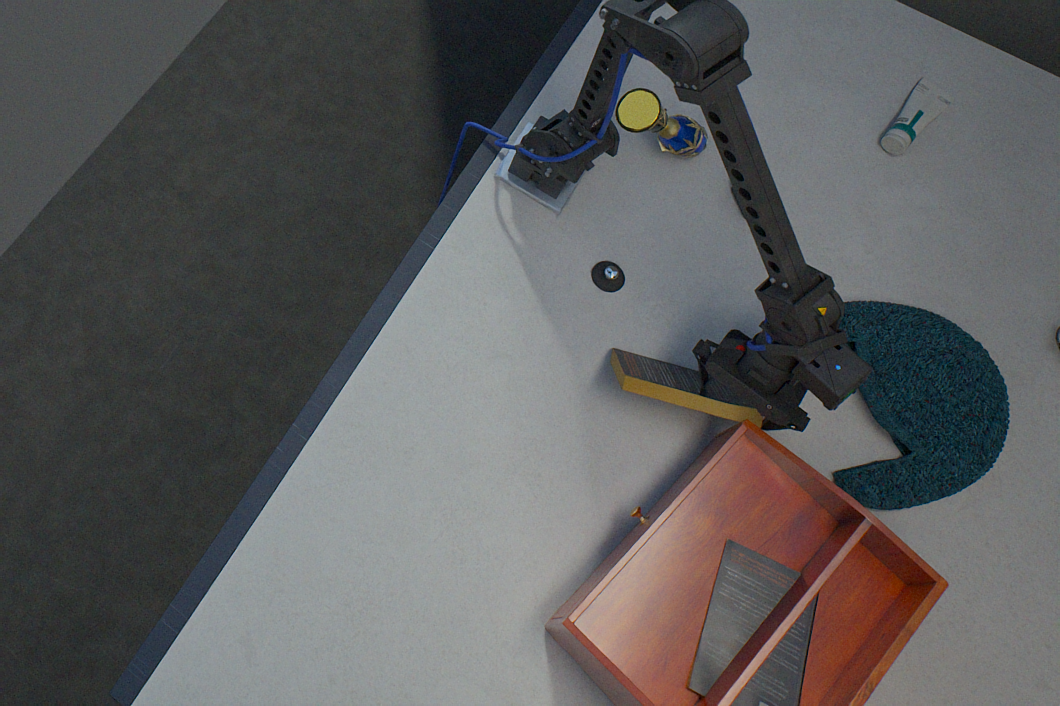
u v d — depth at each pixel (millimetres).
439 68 2780
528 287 1604
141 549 2187
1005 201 1669
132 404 2339
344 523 1436
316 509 1445
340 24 2856
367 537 1426
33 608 2133
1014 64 1799
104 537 2200
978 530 1425
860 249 1631
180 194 2598
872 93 1773
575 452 1480
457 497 1451
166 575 2162
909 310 1554
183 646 1362
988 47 1817
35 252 2525
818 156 1713
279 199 2588
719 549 1329
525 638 1362
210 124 2699
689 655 1269
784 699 1237
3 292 2475
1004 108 1755
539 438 1490
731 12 1179
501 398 1519
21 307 2456
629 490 1454
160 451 2287
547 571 1402
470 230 1652
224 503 2231
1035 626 1373
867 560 1321
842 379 1290
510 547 1418
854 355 1307
